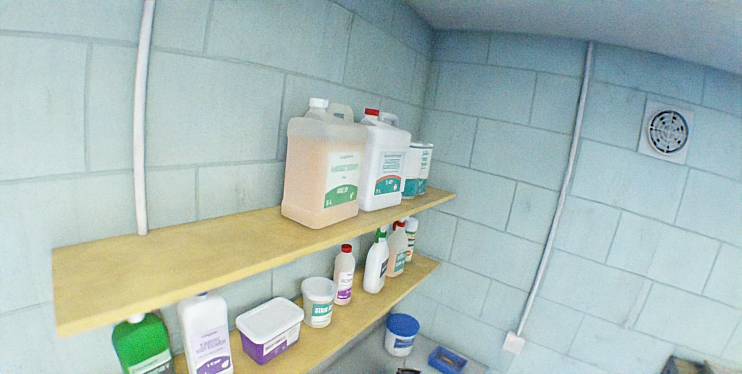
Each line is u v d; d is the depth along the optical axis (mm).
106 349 452
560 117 1046
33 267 324
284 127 753
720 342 695
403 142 915
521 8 859
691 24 524
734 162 660
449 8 1016
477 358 1349
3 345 272
